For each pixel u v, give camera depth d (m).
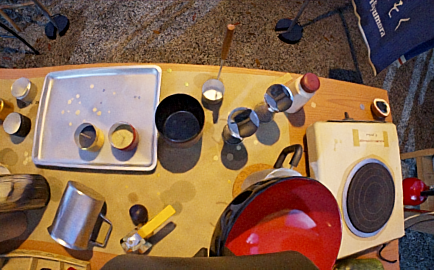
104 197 0.398
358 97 0.519
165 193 0.415
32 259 0.326
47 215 0.368
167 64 0.474
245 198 0.135
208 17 1.452
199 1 1.474
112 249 0.376
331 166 0.398
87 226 0.327
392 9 0.520
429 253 1.265
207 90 0.470
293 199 0.180
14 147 0.386
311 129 0.429
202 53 1.378
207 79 0.476
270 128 0.469
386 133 0.432
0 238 0.309
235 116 0.343
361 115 0.509
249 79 0.488
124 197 0.403
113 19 1.372
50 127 0.409
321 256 0.165
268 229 0.188
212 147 0.446
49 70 0.437
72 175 0.397
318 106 0.496
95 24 1.346
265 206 0.183
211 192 0.426
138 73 0.459
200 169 0.434
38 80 0.428
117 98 0.443
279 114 0.479
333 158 0.402
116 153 0.419
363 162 0.403
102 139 0.409
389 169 0.414
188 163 0.433
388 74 1.573
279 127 0.472
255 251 0.180
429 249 1.278
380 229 0.376
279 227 0.189
